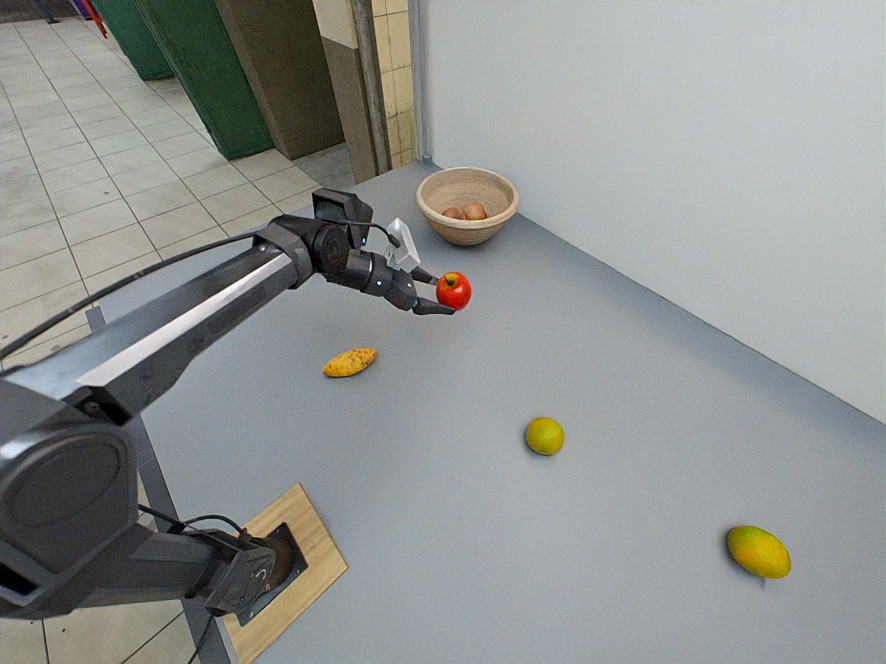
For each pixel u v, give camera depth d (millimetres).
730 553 479
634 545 493
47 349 1576
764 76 485
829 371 627
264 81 2228
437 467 555
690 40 521
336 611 445
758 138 524
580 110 699
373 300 777
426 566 475
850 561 486
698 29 508
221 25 2141
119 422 203
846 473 558
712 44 506
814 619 447
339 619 440
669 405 627
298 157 2684
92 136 2858
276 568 416
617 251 816
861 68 423
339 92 1572
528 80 746
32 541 154
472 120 928
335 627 435
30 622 1004
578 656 422
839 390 633
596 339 716
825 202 509
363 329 726
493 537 496
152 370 206
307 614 443
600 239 833
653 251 749
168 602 1031
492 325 736
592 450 575
